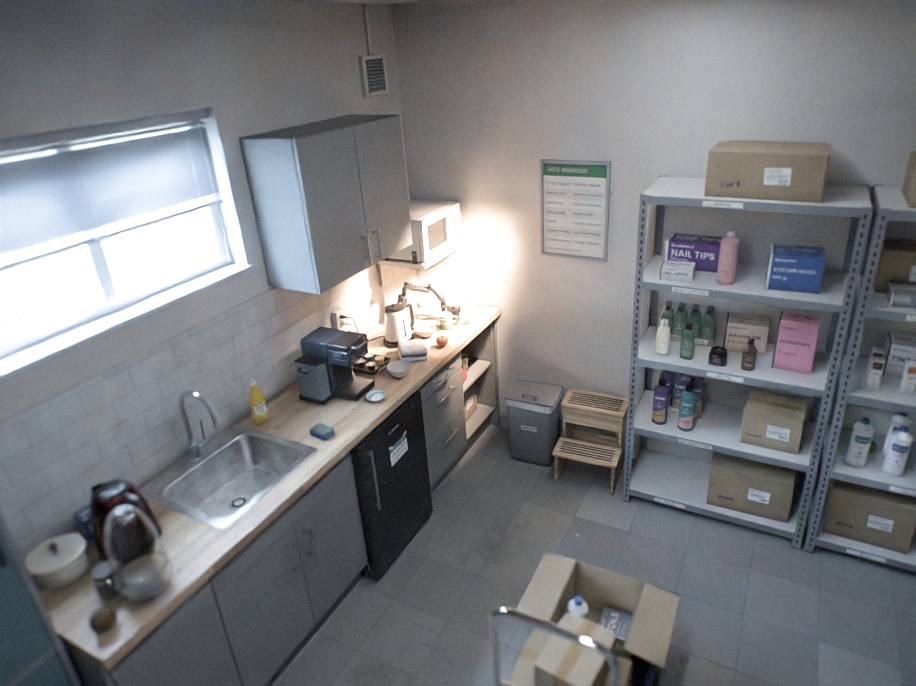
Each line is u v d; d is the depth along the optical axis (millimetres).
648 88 3100
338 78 3256
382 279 3818
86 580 2109
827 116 2799
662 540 3338
